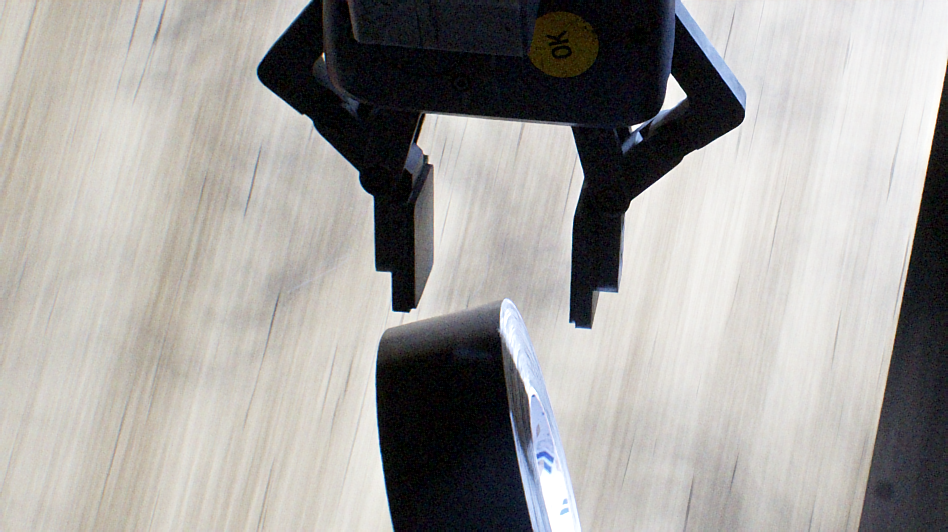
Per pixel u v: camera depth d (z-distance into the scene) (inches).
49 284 30.17
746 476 29.67
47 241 30.30
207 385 29.88
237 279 30.20
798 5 31.13
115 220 30.37
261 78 20.38
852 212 30.48
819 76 30.90
